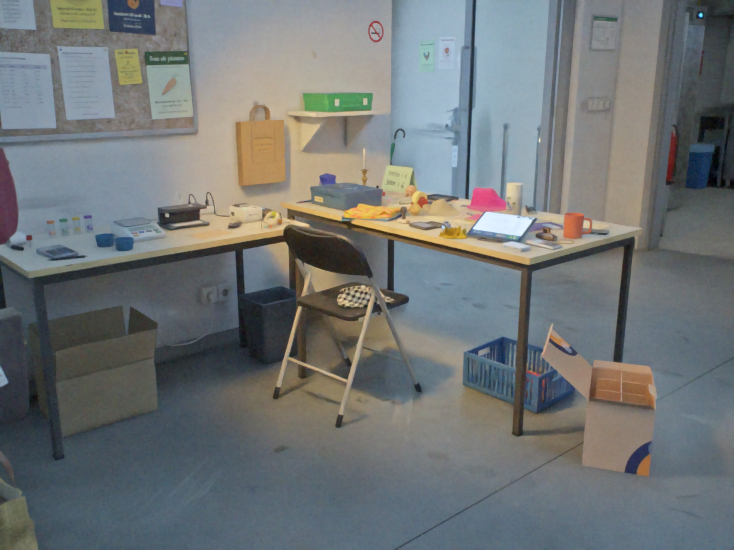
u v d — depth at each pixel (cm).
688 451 277.1
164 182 345.0
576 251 284.4
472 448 278.8
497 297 466.0
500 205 363.8
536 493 249.2
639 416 255.1
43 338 258.7
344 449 278.1
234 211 331.6
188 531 228.9
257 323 354.5
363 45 406.9
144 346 298.0
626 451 259.9
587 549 220.2
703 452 276.4
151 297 347.8
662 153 570.2
